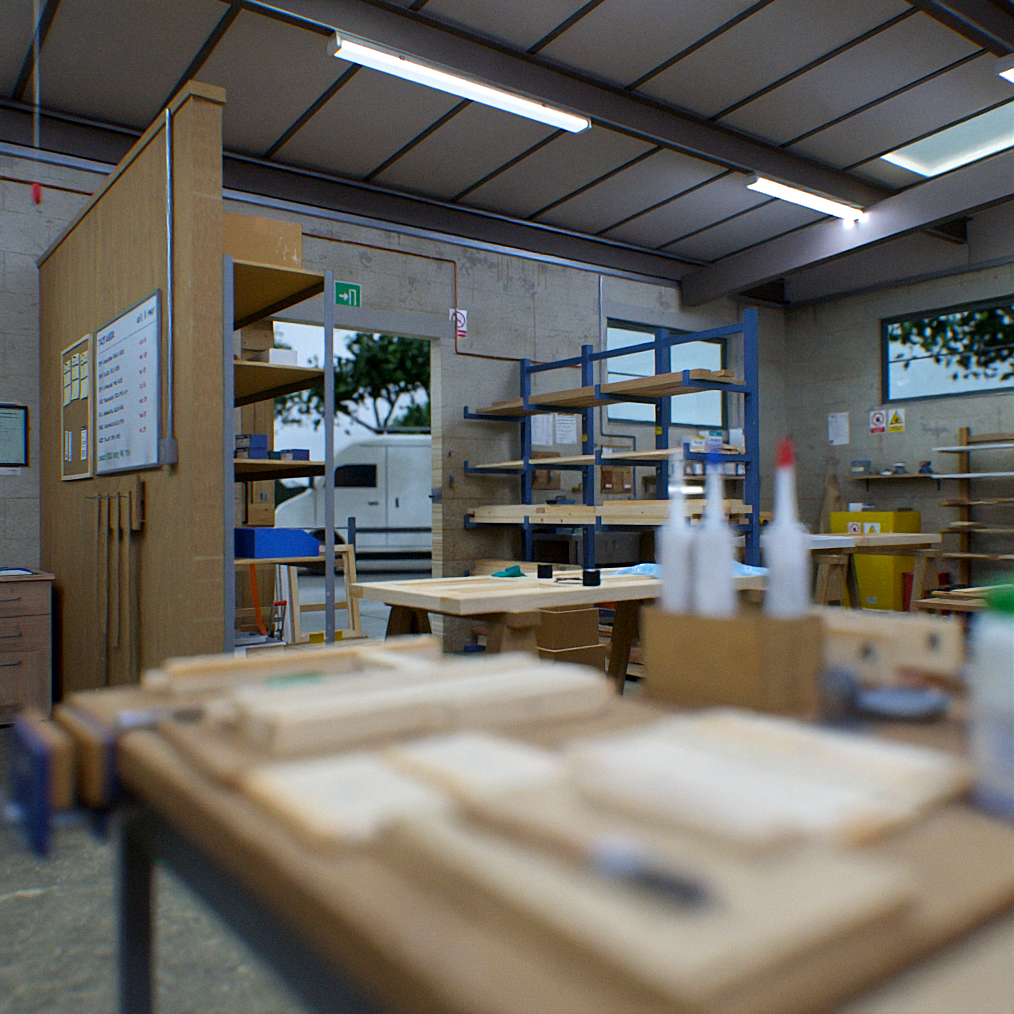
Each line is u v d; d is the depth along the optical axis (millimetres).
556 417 7336
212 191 3019
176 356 3112
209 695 1224
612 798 652
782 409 9087
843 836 649
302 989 759
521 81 4847
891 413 8200
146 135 3365
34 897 2487
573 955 489
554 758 850
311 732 937
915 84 5376
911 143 6166
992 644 718
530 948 514
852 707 1013
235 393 3840
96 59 4702
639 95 5285
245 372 3258
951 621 1244
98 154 5292
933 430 7893
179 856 1022
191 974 2068
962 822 712
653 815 623
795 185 6206
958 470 7719
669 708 1127
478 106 5387
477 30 4622
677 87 5287
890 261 8211
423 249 6608
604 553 6937
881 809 701
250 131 5545
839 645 1214
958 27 4444
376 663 1333
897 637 1296
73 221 4349
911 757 845
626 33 4717
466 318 6822
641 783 665
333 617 3263
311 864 638
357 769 818
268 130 5544
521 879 543
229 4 4309
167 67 4809
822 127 5863
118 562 3545
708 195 6904
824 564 5521
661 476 5867
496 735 998
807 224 7608
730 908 502
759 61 5053
